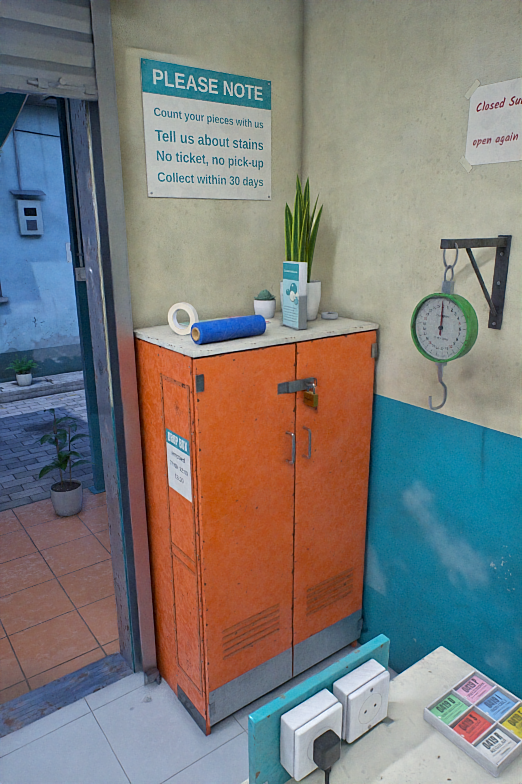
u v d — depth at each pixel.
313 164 2.103
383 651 0.907
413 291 1.834
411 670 1.038
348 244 2.030
